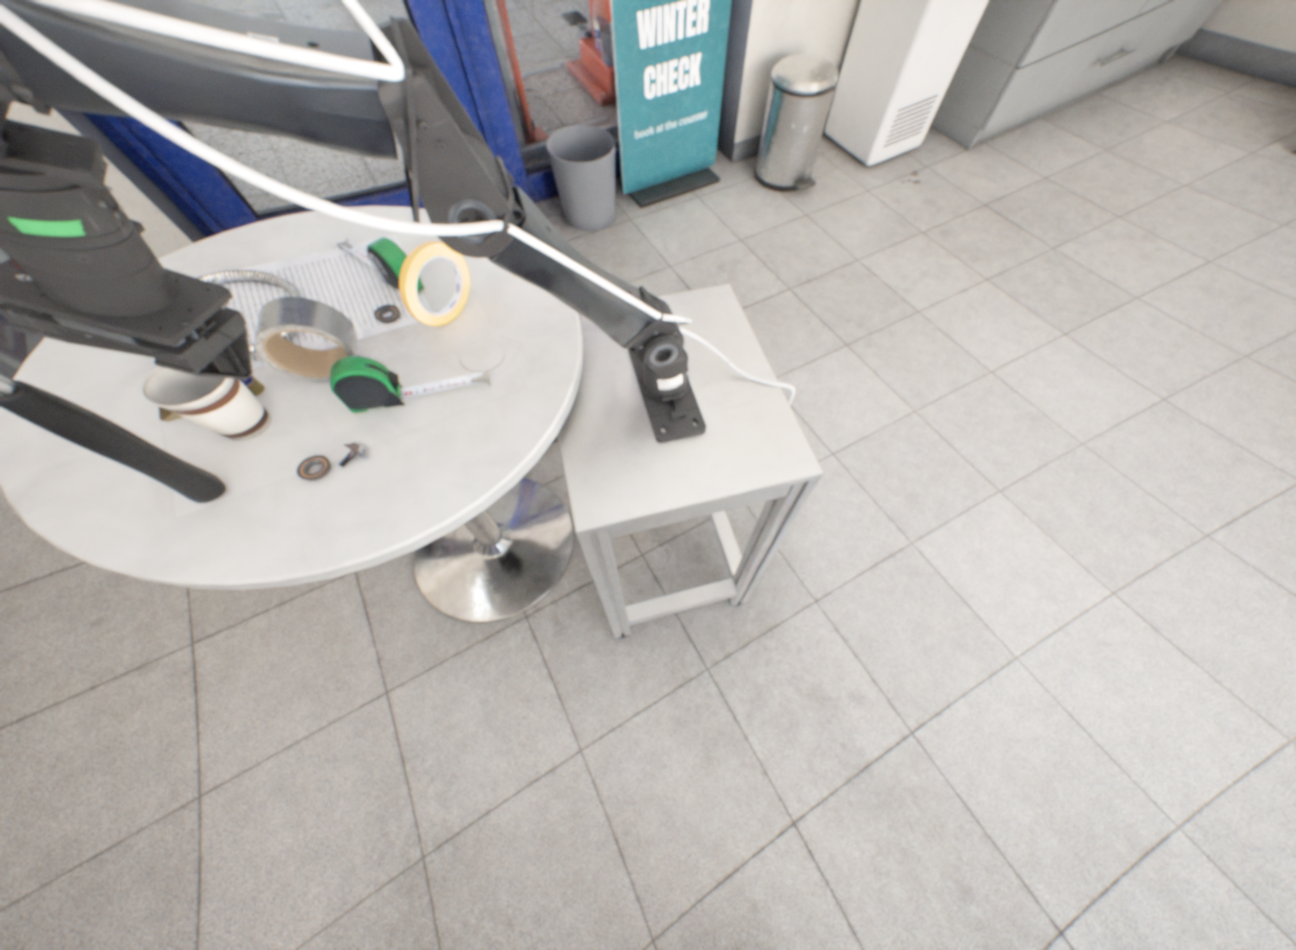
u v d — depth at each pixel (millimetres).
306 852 1021
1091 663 1215
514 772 1079
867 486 1443
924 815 1057
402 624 1229
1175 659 1227
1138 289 1862
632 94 1839
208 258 776
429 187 377
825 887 998
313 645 1206
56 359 672
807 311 1807
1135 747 1135
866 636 1230
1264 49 2472
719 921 971
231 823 1047
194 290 439
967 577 1311
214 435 621
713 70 1926
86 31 294
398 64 317
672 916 973
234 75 315
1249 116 2367
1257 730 1165
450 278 773
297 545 551
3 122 334
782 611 1256
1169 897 1022
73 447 609
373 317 726
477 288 763
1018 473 1473
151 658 1197
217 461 603
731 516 1387
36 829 1058
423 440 622
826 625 1241
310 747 1104
